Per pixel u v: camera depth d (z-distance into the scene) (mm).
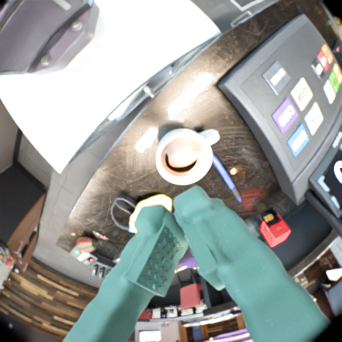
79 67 219
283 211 326
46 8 53
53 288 2168
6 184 823
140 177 236
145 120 193
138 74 243
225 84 149
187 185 249
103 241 545
